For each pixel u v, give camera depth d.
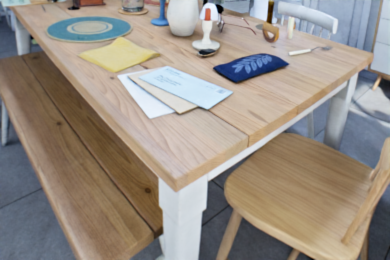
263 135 0.638
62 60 0.832
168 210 0.570
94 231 0.640
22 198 1.157
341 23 3.022
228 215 1.202
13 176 1.255
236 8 3.503
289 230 0.694
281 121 0.684
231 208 1.239
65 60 0.835
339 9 3.023
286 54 1.056
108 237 0.630
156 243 1.046
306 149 1.010
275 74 0.892
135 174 0.826
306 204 0.777
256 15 1.945
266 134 0.647
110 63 0.840
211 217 1.185
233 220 0.830
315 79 0.878
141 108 0.652
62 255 0.967
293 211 0.752
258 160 0.940
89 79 0.748
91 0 1.436
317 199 0.796
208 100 0.703
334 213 0.751
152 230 0.661
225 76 0.851
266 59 0.928
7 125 1.398
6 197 1.153
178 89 0.736
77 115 1.060
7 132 1.409
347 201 0.792
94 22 1.180
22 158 1.361
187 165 0.498
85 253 0.591
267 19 1.335
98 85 0.725
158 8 1.508
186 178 0.483
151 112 0.637
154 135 0.567
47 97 1.145
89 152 0.886
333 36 3.094
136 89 0.724
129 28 1.152
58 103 1.116
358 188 0.842
